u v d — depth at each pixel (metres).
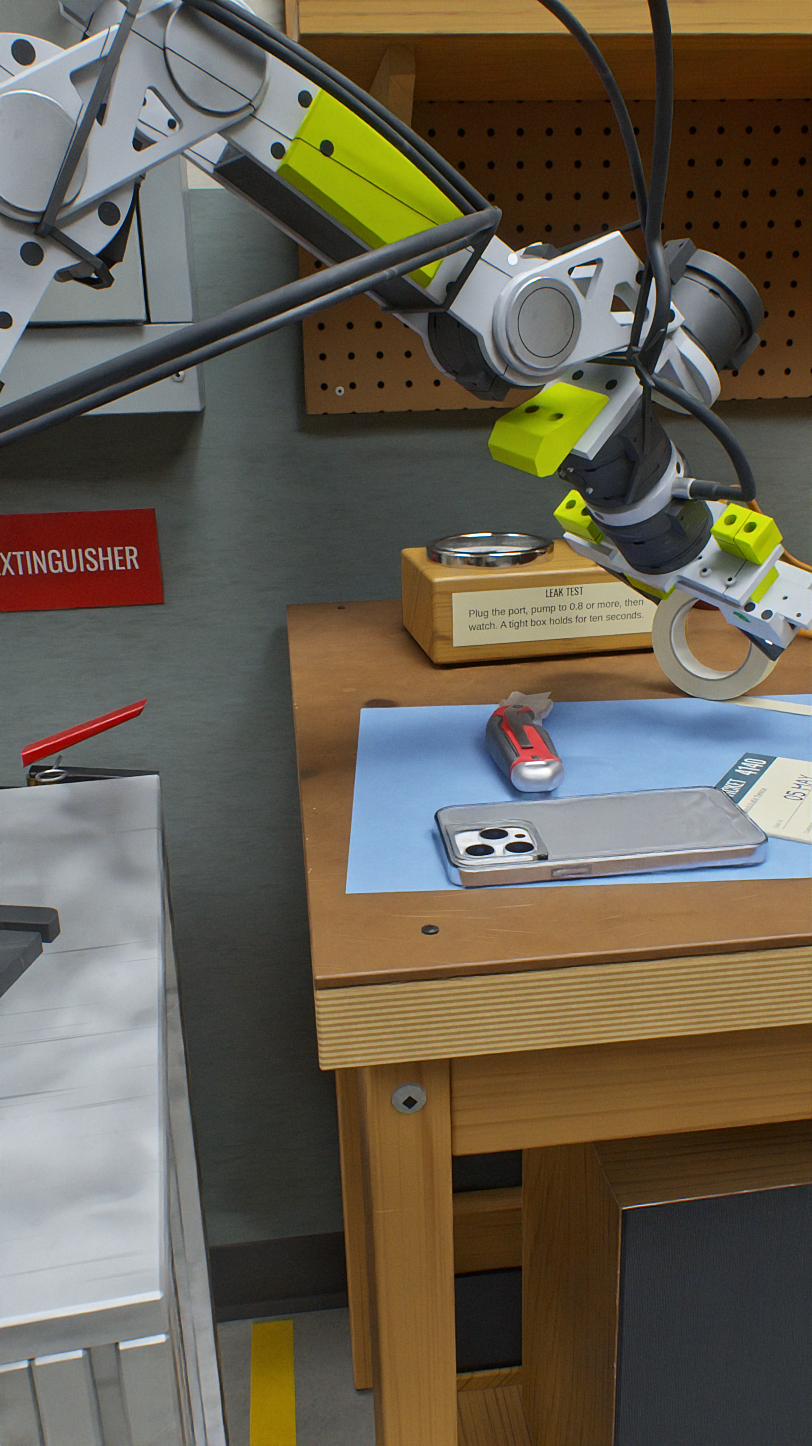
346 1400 1.276
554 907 0.510
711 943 0.478
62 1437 0.353
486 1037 0.478
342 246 0.543
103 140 0.451
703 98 1.004
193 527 1.100
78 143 0.442
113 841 0.657
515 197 1.018
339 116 0.491
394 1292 0.558
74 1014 0.489
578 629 0.880
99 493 1.080
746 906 0.506
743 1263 0.754
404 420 1.093
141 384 0.413
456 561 0.876
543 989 0.474
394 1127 0.528
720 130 1.022
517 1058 0.531
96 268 0.470
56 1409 0.349
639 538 0.662
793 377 1.098
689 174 1.030
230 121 0.471
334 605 1.089
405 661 0.897
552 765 0.625
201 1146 1.316
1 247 0.452
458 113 0.992
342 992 0.464
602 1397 0.799
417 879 0.539
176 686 1.146
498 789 0.642
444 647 0.864
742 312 0.622
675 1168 0.756
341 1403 1.273
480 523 1.133
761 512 1.164
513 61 0.846
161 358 0.354
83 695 1.138
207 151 0.530
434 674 0.861
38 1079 0.447
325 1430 1.242
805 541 1.179
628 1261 0.738
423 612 0.889
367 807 0.622
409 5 0.734
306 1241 1.370
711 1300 0.760
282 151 0.489
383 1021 0.470
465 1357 1.140
